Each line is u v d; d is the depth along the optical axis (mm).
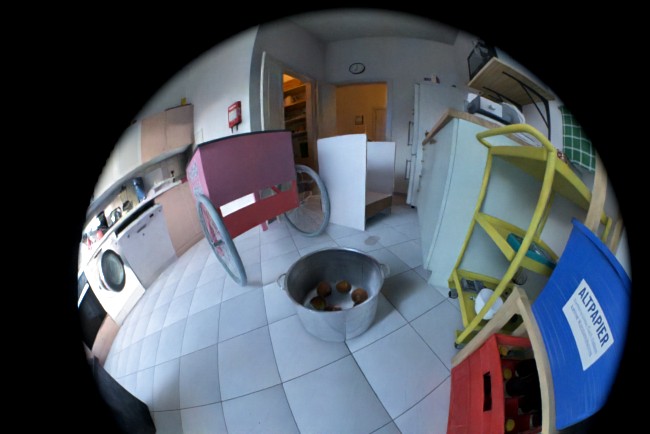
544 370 133
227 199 641
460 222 621
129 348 368
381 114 2697
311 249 1194
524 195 398
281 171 849
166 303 759
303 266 727
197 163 434
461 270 712
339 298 829
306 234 1320
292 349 625
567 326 113
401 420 425
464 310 536
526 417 235
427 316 744
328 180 1279
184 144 792
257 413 417
